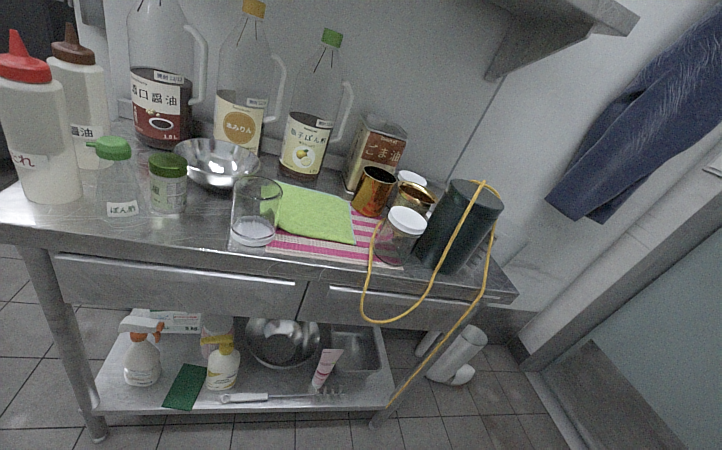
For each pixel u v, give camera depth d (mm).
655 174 1068
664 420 1103
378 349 1043
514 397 1414
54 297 499
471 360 1509
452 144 874
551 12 565
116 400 751
